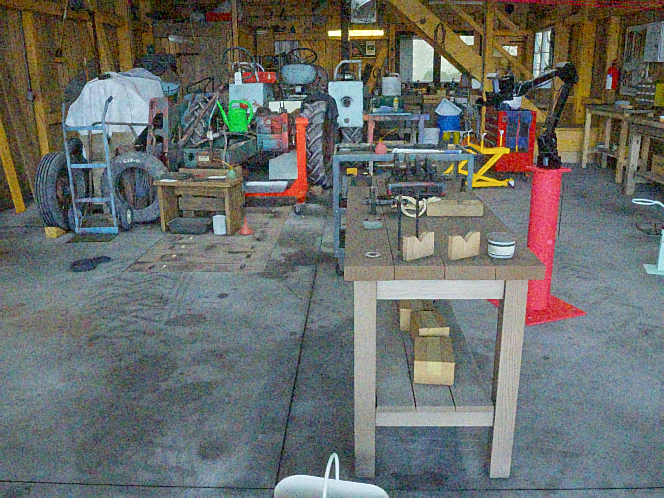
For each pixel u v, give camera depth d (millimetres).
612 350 2896
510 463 1984
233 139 6039
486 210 2391
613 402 2440
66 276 4076
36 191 4881
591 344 2965
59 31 7254
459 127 9960
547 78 3004
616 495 1898
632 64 7603
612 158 8356
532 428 2277
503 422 1936
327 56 12301
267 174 8020
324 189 6952
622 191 6662
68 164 4939
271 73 7858
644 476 1984
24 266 4302
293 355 2904
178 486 1983
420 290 1824
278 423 2340
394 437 2240
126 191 5612
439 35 9124
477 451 2146
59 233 5085
